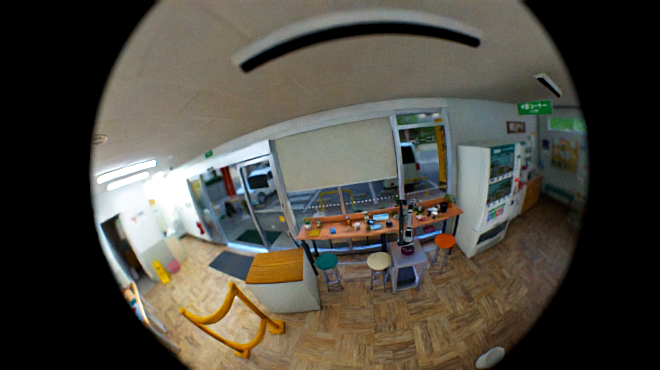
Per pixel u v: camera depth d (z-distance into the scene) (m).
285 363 0.451
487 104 1.518
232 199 4.509
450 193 1.964
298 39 0.403
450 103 1.663
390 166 2.047
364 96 1.559
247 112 1.189
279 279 1.223
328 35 0.402
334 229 1.969
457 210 1.616
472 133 1.697
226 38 0.269
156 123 0.417
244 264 2.275
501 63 0.390
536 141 1.276
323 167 2.158
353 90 1.305
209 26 0.164
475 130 1.676
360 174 2.120
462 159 1.668
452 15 0.223
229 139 2.068
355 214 2.134
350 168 2.118
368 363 0.483
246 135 2.122
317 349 0.721
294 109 1.579
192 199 2.772
